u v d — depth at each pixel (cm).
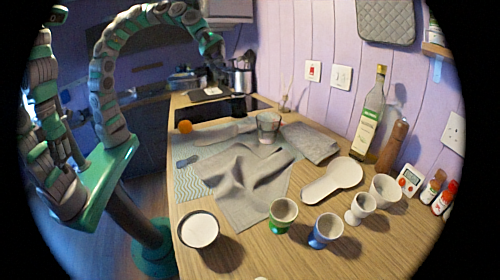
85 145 148.6
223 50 44.1
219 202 29.8
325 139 44.2
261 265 18.0
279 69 76.1
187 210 28.2
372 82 33.6
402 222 16.5
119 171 49.7
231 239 22.6
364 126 32.8
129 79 149.9
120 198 52.4
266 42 79.0
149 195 130.9
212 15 70.7
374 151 37.5
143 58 147.2
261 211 27.2
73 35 84.9
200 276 16.2
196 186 34.2
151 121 131.6
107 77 46.2
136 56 142.0
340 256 16.4
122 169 52.4
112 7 97.6
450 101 11.2
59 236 53.7
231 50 130.1
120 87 148.3
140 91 161.2
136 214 61.1
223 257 19.5
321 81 53.2
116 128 58.3
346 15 32.5
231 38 122.9
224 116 70.7
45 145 18.6
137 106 120.0
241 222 25.6
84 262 48.2
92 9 83.9
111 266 57.6
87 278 37.2
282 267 17.2
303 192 29.8
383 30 22.6
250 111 74.7
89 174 39.5
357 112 41.6
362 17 26.4
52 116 14.8
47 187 16.1
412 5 11.1
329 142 42.6
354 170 33.1
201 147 49.2
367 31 27.3
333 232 18.4
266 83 92.0
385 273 9.8
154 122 133.4
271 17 67.1
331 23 39.1
